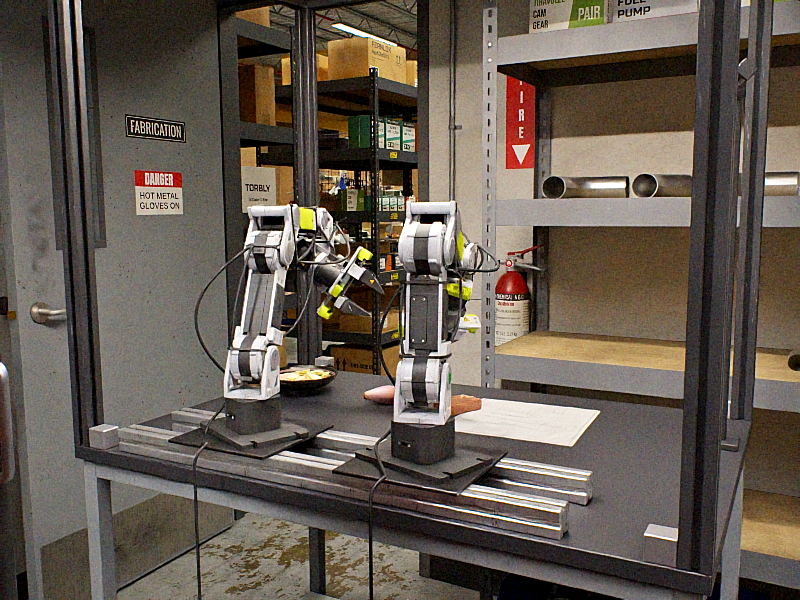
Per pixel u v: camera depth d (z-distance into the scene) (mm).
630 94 2153
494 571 2539
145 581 2662
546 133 2270
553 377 1906
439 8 2417
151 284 2644
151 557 2708
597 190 2031
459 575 2609
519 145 2331
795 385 1633
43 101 2234
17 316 2199
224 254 2972
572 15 1948
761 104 1468
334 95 4914
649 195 1948
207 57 2833
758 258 1500
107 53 2429
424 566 2672
